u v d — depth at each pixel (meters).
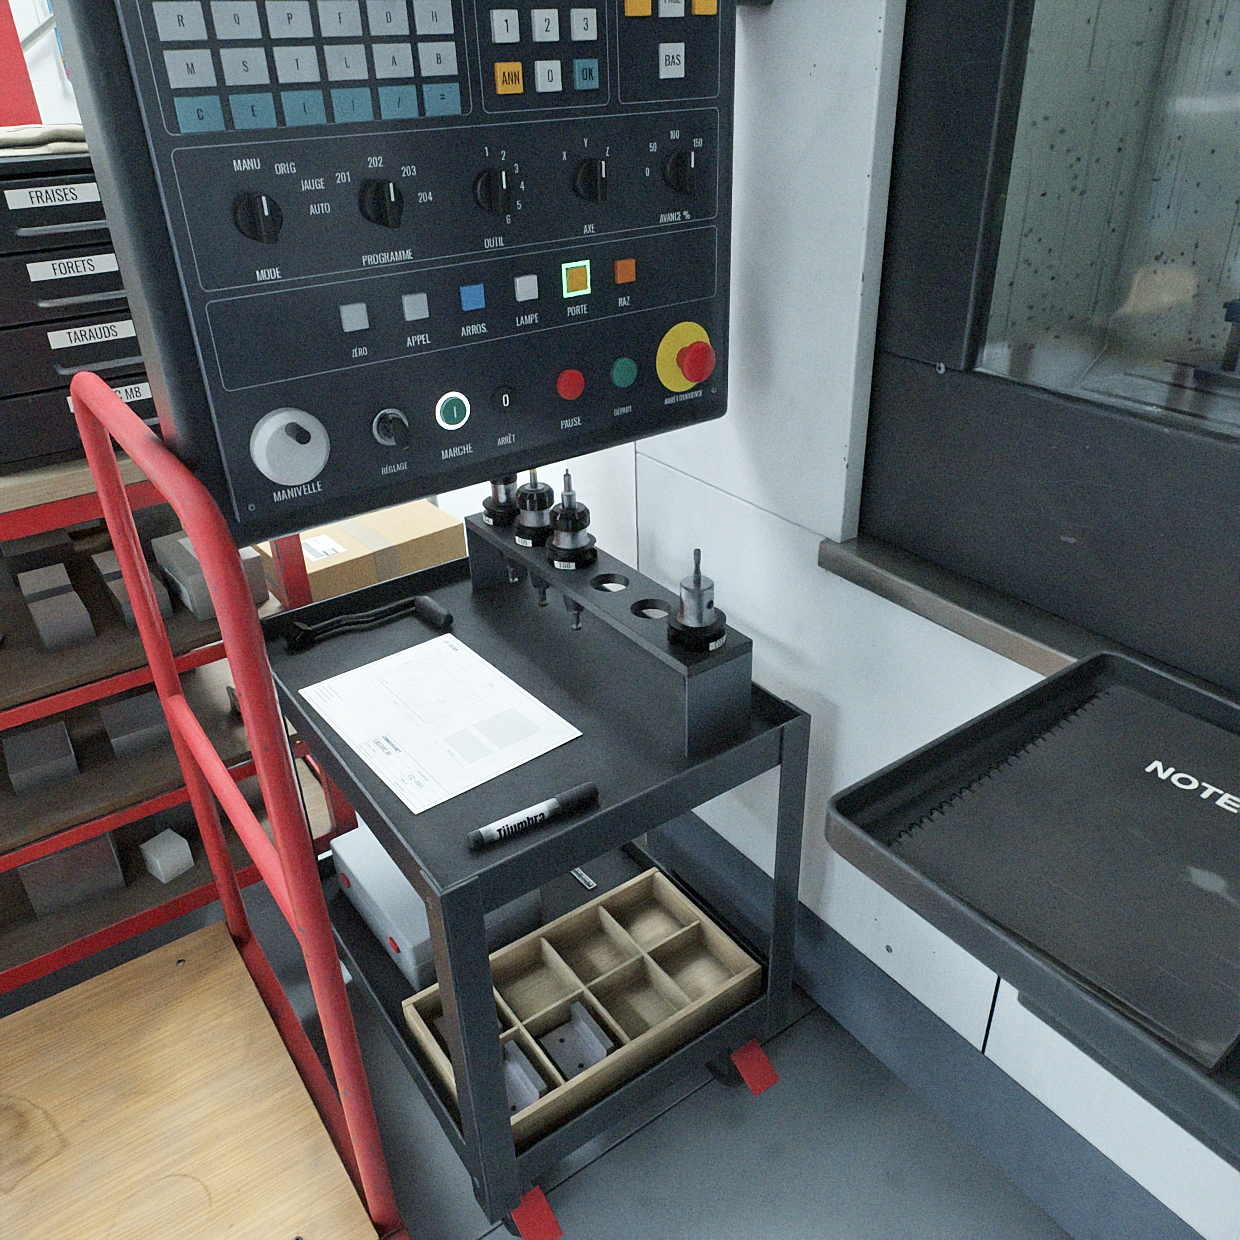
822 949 1.341
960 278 0.904
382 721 1.172
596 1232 1.249
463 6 0.753
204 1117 1.159
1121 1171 1.021
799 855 1.203
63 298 1.110
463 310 0.847
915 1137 1.344
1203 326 1.706
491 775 1.078
